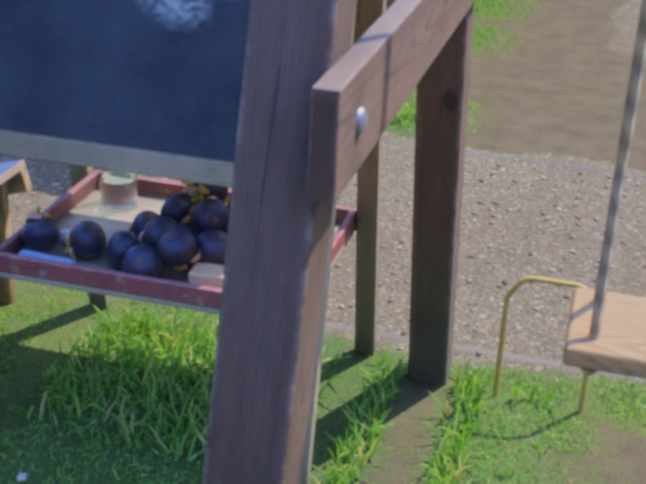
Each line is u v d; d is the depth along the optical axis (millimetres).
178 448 1845
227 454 945
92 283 1768
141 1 1648
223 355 933
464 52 1650
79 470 1812
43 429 1899
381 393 1976
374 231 2010
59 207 1986
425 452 1896
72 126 1719
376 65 941
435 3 1188
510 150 3228
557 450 1918
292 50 884
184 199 1881
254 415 934
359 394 2047
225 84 1644
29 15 1696
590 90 3781
